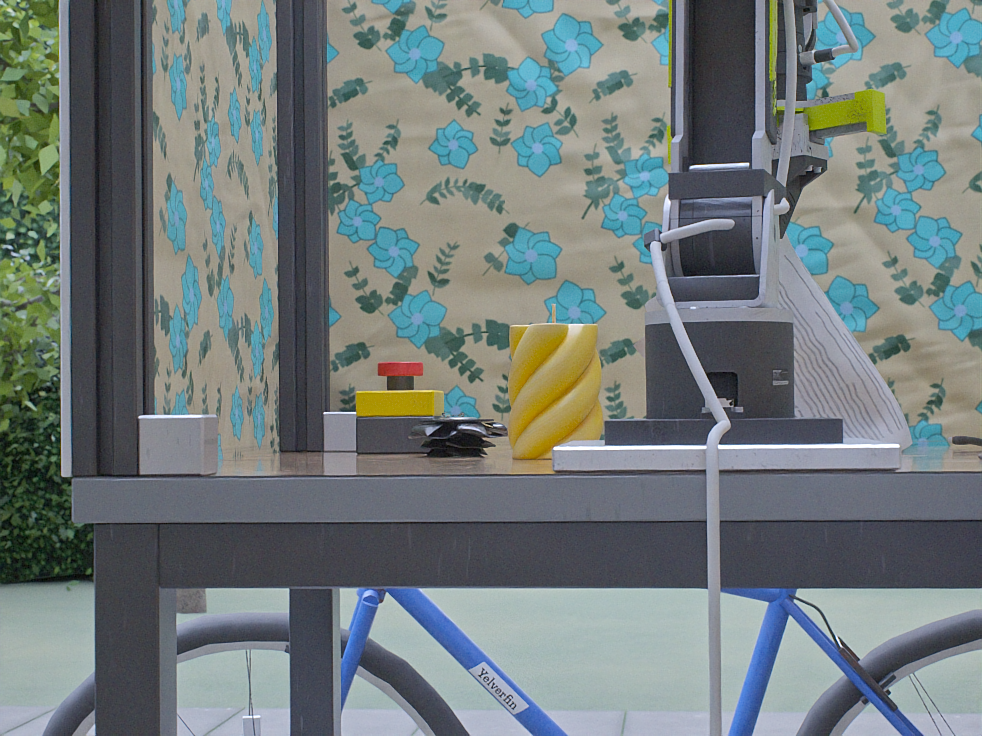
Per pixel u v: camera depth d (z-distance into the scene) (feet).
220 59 4.650
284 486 3.417
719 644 3.217
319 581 3.440
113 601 3.480
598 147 5.339
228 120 4.726
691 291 3.627
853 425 4.594
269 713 17.960
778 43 4.550
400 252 5.394
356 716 17.734
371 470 3.644
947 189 5.233
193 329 4.355
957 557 3.319
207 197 4.502
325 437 5.281
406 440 4.972
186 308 4.295
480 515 3.378
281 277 5.297
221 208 4.641
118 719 3.475
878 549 3.334
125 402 3.452
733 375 3.613
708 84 3.889
